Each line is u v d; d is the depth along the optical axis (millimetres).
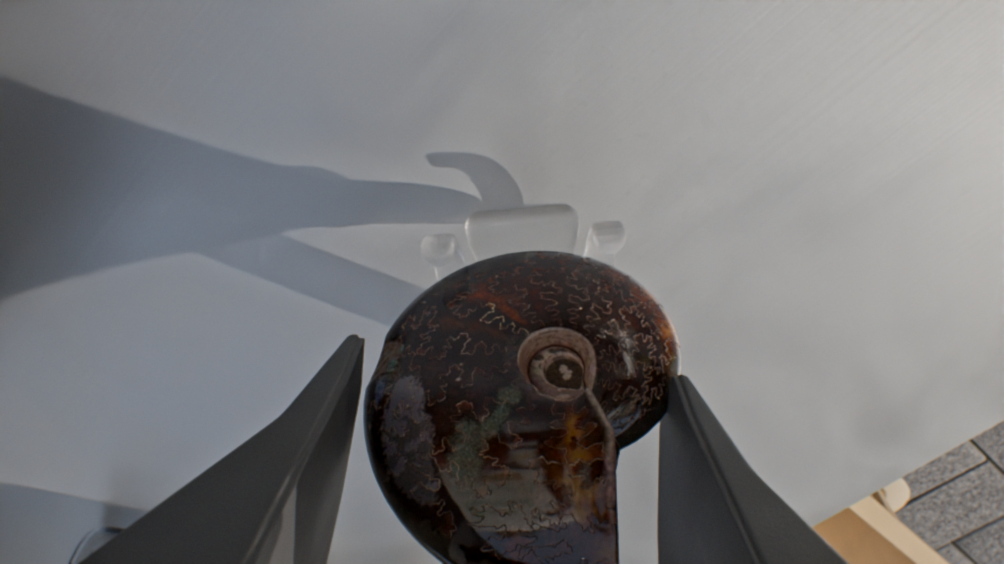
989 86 165
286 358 203
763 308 196
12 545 242
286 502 101
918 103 167
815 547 105
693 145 172
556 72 163
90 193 177
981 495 1005
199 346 201
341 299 193
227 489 101
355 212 180
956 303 196
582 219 182
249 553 92
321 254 186
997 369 208
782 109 168
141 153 172
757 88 165
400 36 158
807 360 205
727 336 201
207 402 211
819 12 157
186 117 167
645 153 173
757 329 200
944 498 1008
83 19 156
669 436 141
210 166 173
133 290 191
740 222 183
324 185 176
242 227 182
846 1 156
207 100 165
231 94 164
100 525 237
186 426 216
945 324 199
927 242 186
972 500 1010
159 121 168
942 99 167
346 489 230
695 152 173
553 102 166
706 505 120
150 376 206
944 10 157
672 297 194
